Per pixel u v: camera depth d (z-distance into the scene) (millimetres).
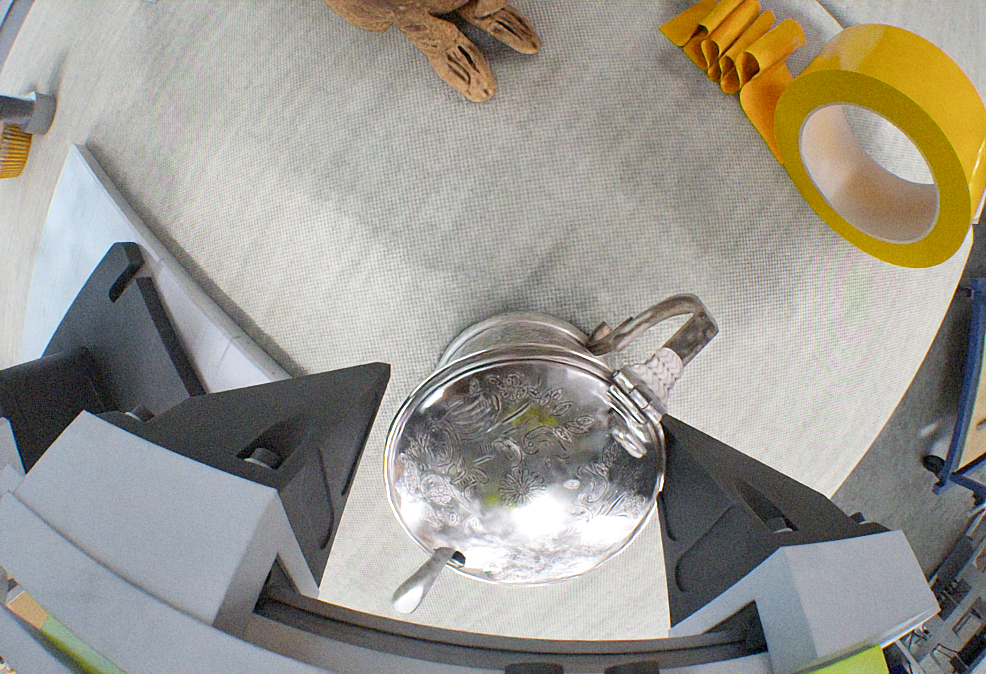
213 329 150
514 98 136
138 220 153
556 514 89
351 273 154
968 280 830
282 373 159
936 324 132
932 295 130
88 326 147
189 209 154
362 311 156
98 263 151
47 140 153
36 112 133
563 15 127
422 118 140
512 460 87
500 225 146
